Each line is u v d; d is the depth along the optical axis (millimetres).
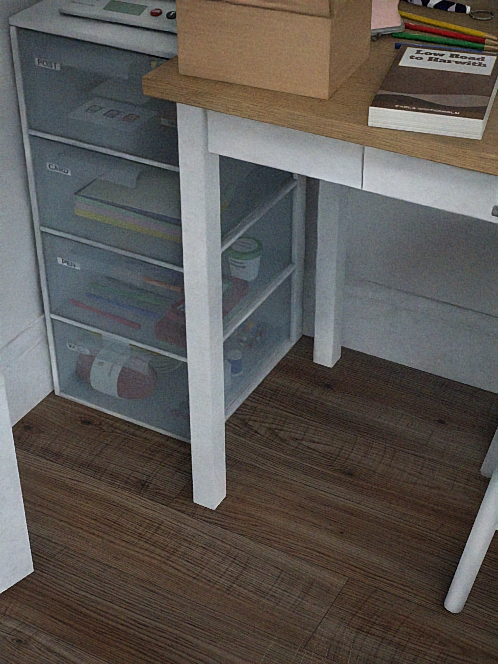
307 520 1867
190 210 1587
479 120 1309
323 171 1461
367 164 1420
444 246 2043
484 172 1308
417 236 2059
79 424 2065
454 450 2003
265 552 1810
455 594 1694
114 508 1891
